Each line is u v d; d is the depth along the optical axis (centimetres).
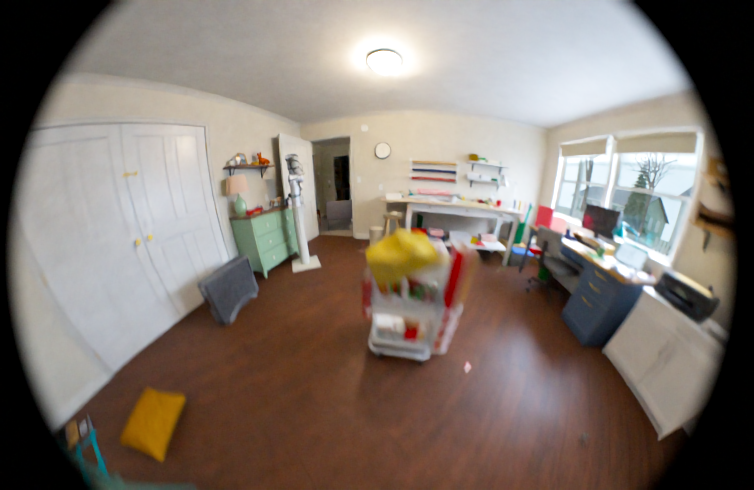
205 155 135.7
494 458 47.0
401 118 248.1
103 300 52.7
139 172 74.3
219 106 129.3
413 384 95.3
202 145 128.3
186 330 116.4
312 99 187.9
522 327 126.6
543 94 104.5
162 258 108.7
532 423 56.3
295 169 202.7
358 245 324.2
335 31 73.3
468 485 38.8
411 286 104.1
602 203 110.8
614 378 52.5
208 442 47.0
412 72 130.5
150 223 94.0
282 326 140.1
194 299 145.0
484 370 97.2
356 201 330.8
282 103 183.8
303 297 180.4
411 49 94.5
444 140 248.0
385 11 55.9
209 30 39.1
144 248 90.2
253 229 183.8
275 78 122.6
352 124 269.3
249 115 174.9
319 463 52.8
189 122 103.8
